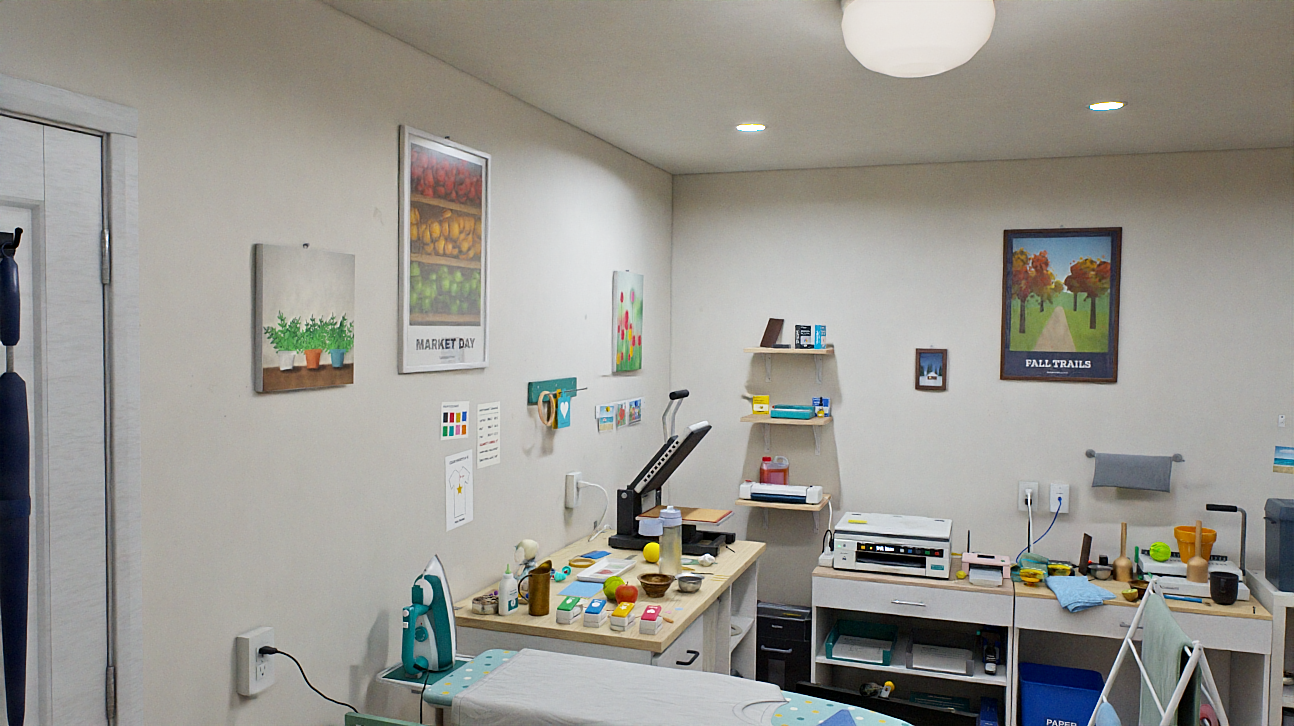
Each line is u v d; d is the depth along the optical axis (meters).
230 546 1.917
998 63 2.572
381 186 2.362
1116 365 3.887
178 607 1.796
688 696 2.155
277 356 2.001
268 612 2.023
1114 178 3.881
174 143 1.762
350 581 2.283
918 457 4.175
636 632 2.488
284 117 2.034
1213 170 3.763
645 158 4.081
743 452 4.436
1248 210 3.728
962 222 4.081
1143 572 3.691
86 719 1.619
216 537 1.881
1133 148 3.743
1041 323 3.982
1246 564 3.771
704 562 3.180
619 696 2.151
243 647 1.931
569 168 3.409
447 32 2.352
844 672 4.292
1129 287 3.876
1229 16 2.171
